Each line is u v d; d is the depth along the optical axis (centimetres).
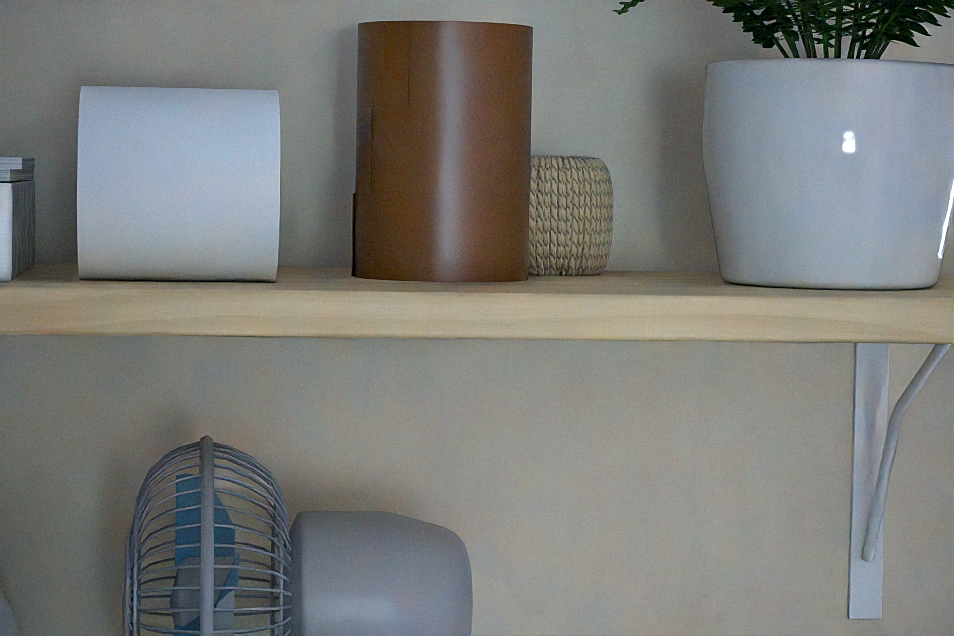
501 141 137.1
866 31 157.6
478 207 136.6
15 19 151.1
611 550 157.7
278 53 153.1
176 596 137.6
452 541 139.1
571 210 146.5
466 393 155.9
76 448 153.2
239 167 127.4
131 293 123.2
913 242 135.6
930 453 159.9
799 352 158.4
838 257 134.5
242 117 128.6
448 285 132.5
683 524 158.2
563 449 156.9
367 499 155.6
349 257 154.5
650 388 157.3
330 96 153.7
